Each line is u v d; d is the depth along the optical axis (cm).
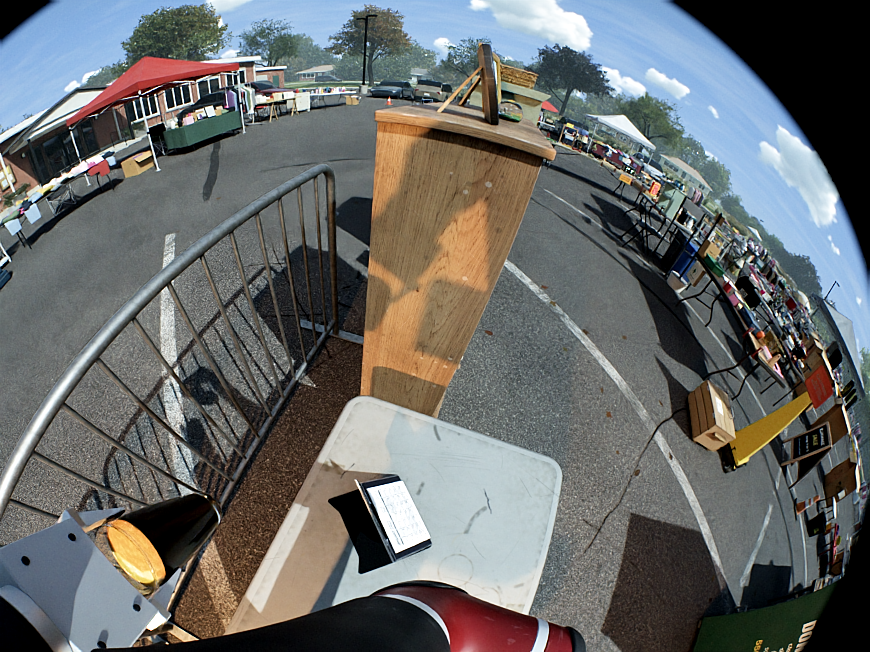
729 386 189.0
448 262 59.3
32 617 6.7
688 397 172.8
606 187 523.6
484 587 57.7
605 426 162.6
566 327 207.6
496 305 214.5
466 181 43.4
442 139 38.3
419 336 81.1
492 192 43.2
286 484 142.1
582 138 416.2
